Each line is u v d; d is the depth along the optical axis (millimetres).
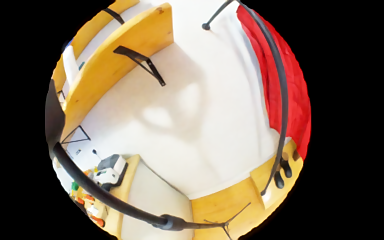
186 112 520
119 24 303
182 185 824
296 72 138
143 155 646
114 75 321
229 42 365
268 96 383
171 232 406
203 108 512
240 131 581
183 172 731
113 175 417
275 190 423
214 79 449
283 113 184
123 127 551
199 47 385
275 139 641
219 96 485
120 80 438
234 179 815
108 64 207
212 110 517
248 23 198
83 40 245
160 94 477
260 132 594
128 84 450
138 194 459
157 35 222
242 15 185
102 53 140
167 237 342
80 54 334
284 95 157
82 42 252
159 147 615
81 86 181
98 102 479
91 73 175
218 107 510
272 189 458
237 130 576
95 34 289
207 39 366
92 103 412
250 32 237
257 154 696
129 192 418
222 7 144
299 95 172
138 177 542
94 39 314
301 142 176
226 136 592
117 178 434
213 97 487
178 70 431
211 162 691
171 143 603
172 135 578
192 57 406
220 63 415
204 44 378
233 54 391
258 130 585
